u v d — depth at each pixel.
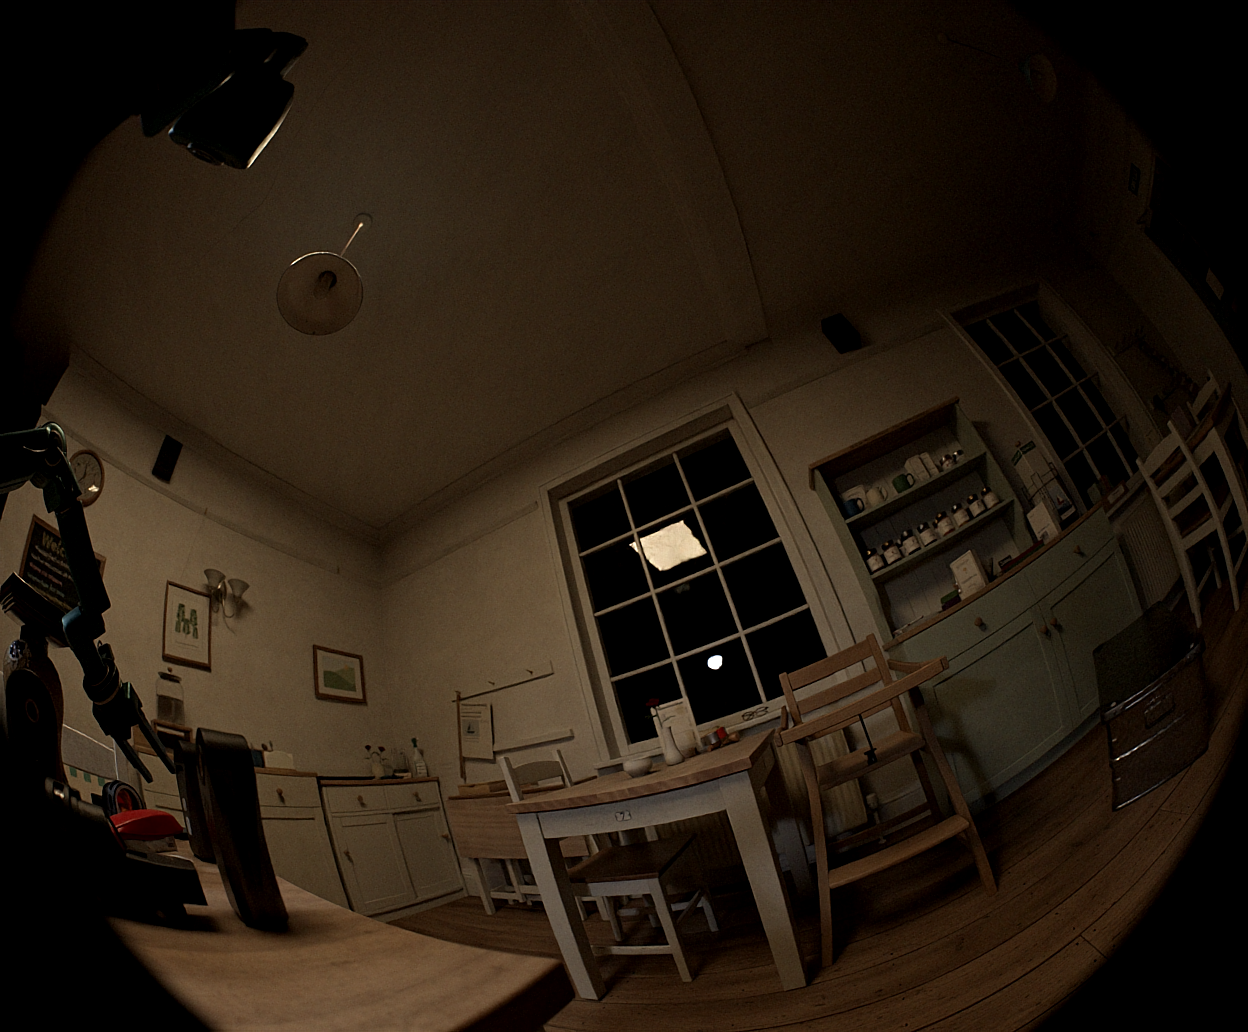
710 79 1.073
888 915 0.693
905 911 0.664
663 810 0.892
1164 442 0.619
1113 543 0.973
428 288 1.706
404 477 2.785
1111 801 0.364
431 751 2.372
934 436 1.865
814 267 2.093
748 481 2.358
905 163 1.420
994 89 0.723
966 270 2.051
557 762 1.505
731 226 1.768
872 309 2.276
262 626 1.913
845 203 1.699
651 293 2.094
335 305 1.075
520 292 1.894
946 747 1.123
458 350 2.078
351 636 2.594
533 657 2.343
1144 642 0.533
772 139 1.361
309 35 0.385
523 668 2.342
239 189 0.822
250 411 1.810
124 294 0.738
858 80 0.997
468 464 2.881
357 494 2.763
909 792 1.342
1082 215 1.306
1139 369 1.185
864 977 0.455
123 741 0.185
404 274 1.593
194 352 1.308
